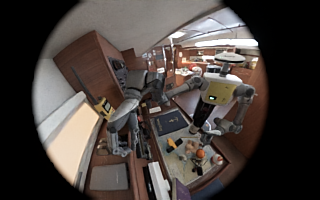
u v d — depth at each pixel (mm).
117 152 100
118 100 295
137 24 190
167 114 631
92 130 209
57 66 121
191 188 145
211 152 257
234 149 466
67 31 67
